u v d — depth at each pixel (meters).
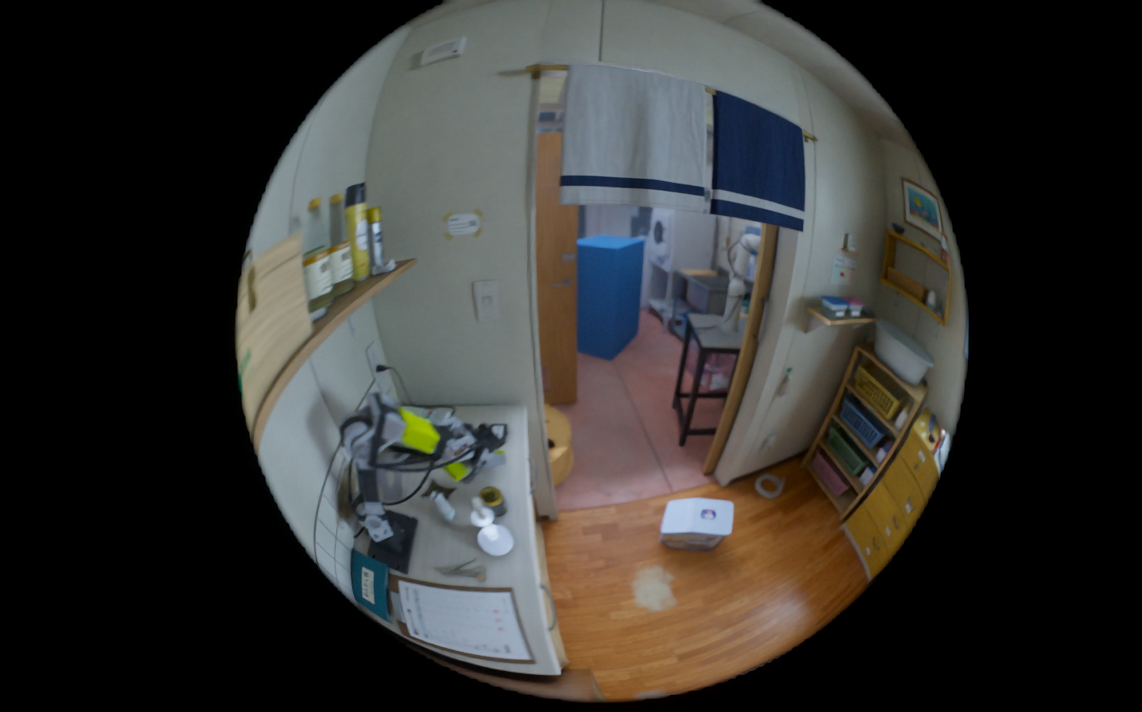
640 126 0.682
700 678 0.351
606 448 1.933
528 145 0.702
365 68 0.243
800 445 1.657
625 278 2.808
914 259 0.867
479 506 0.453
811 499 1.358
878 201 0.979
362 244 0.506
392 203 0.670
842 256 1.069
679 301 3.991
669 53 0.609
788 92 0.690
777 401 1.352
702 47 0.595
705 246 3.215
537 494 1.282
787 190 0.842
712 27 0.535
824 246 1.023
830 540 1.002
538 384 1.019
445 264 0.794
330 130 0.296
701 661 0.511
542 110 2.167
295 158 0.188
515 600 0.392
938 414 0.606
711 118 2.399
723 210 0.833
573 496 1.565
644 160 0.723
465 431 0.567
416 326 0.849
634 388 2.563
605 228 4.831
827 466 1.388
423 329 0.858
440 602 0.326
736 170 0.783
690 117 0.688
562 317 2.018
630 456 1.871
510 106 0.634
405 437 0.424
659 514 1.452
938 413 0.609
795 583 0.826
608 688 0.378
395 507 0.534
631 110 0.663
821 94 0.679
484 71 0.552
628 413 2.268
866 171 0.887
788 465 1.677
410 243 0.739
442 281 0.813
